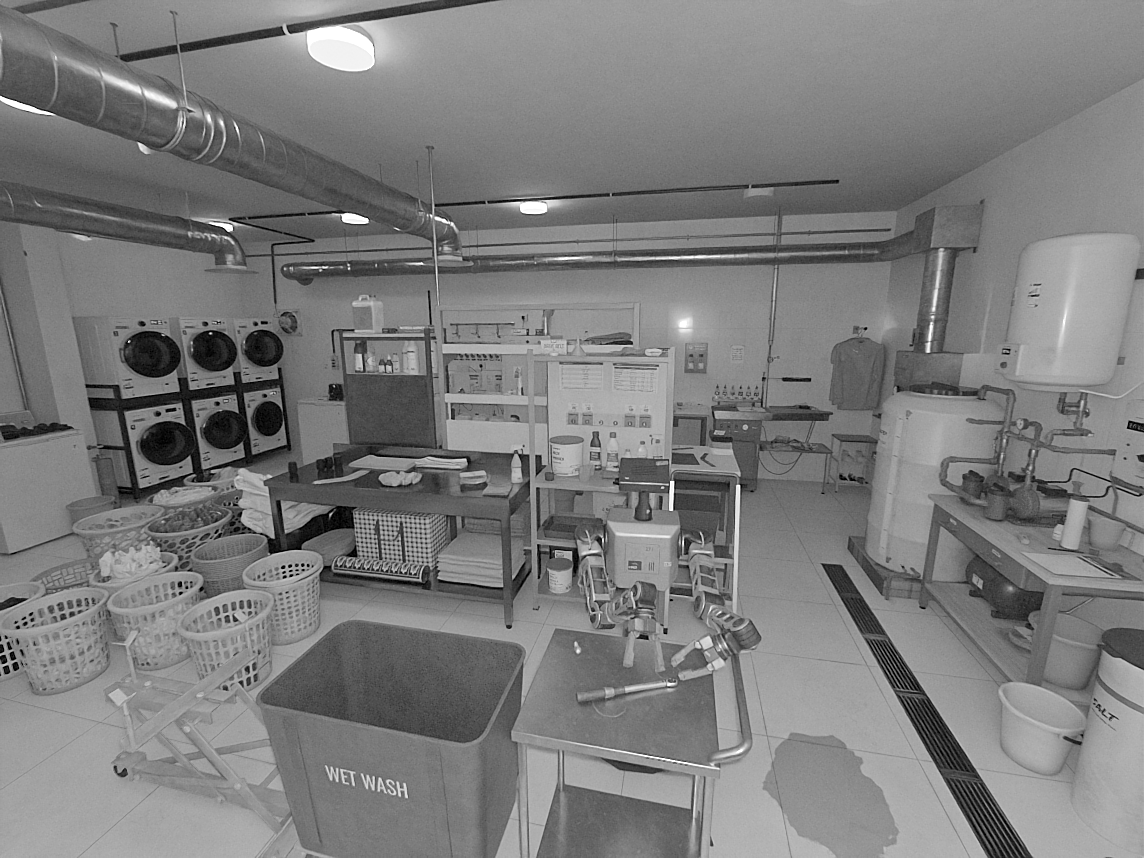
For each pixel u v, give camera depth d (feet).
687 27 6.459
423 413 12.016
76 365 15.823
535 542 10.229
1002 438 9.232
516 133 10.042
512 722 5.329
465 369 21.252
